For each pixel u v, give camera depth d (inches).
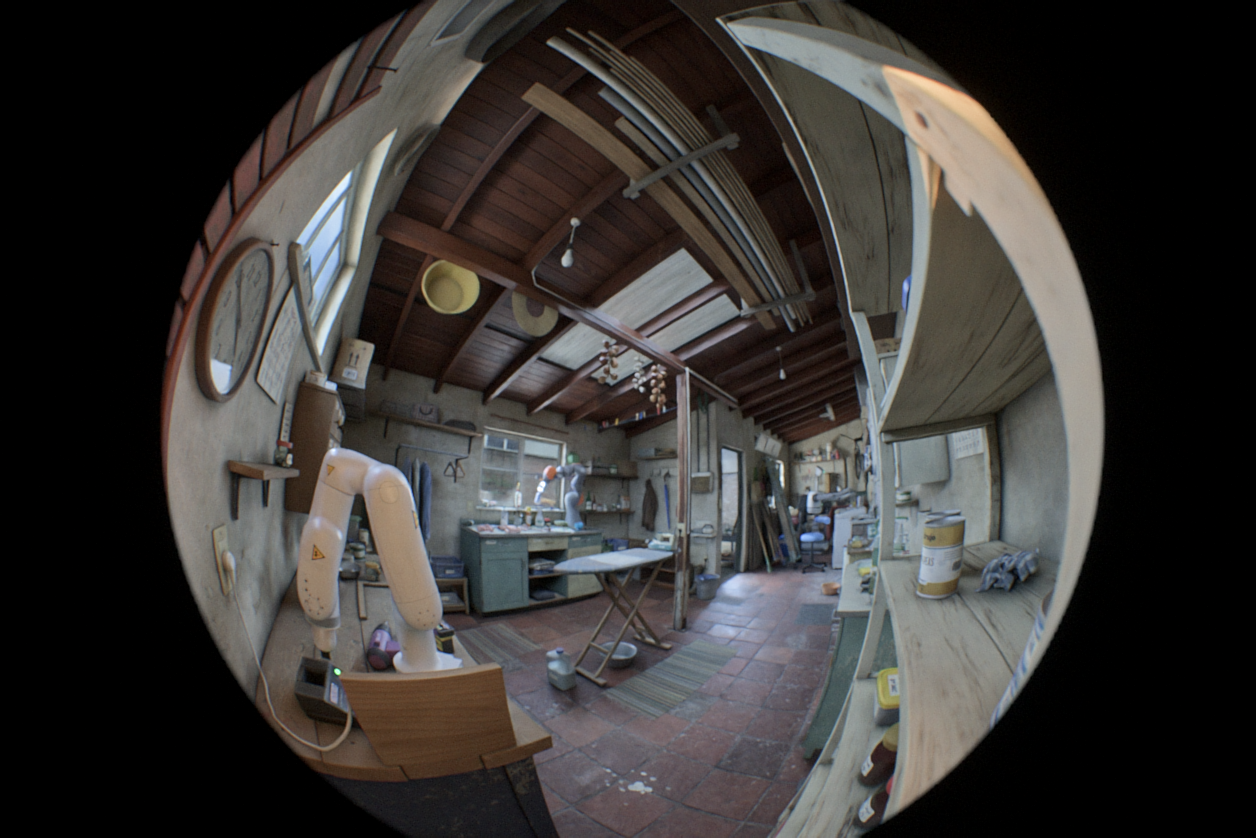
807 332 109.65
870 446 117.21
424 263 55.41
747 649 75.06
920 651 5.01
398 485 13.53
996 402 10.29
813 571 154.24
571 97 31.94
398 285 63.15
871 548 77.00
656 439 187.27
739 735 34.90
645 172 38.36
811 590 121.22
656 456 174.31
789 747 26.85
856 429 257.27
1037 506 5.09
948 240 2.84
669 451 168.20
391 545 12.24
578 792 20.27
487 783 7.81
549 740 12.14
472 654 62.69
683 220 48.97
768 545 214.56
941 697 2.12
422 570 13.43
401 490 13.61
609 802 18.36
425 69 7.75
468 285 59.90
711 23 6.73
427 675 9.16
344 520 12.65
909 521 51.67
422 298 70.97
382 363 90.53
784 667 59.35
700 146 32.22
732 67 25.19
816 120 7.61
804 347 131.03
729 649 76.75
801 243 68.72
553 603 116.63
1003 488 10.83
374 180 21.12
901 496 47.68
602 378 89.95
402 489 13.71
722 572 180.98
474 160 39.91
